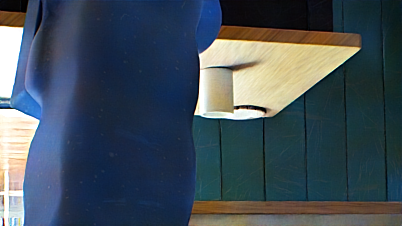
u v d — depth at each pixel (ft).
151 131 0.415
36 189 0.396
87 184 0.378
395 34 8.022
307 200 7.637
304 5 4.934
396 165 7.937
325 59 5.074
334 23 7.830
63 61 0.425
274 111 6.622
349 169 7.783
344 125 7.796
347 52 4.928
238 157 7.455
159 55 0.441
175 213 0.408
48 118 0.415
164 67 0.440
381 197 7.867
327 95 7.761
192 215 7.335
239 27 4.637
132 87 0.422
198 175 7.331
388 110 7.947
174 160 0.417
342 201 7.742
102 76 0.411
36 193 0.395
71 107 0.396
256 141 7.517
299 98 7.673
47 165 0.392
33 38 0.457
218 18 0.525
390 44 7.998
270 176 7.537
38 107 0.450
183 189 0.414
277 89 5.850
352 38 4.821
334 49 4.856
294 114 7.647
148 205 0.398
